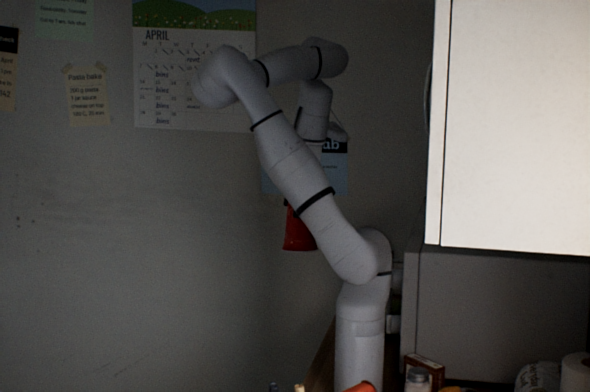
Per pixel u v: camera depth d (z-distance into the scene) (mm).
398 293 2822
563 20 1337
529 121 1372
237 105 2780
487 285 2227
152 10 2763
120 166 2878
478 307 2241
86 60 2828
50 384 3063
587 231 1391
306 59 2323
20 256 2989
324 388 2267
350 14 2682
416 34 2665
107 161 2881
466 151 1395
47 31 2829
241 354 2939
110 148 2872
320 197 2106
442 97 1387
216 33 2748
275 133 2121
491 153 1390
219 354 2950
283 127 2131
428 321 2266
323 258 2837
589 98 1353
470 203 1409
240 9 2723
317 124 2431
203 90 2156
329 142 2763
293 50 2311
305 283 2861
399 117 2718
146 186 2878
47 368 3053
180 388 2994
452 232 1422
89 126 2868
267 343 2919
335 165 2774
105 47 2811
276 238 2847
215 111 2794
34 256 2981
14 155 2924
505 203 1401
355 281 2109
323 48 2357
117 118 2849
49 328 3023
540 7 1339
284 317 2893
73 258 2962
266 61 2274
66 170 2908
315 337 2890
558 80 1355
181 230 2889
